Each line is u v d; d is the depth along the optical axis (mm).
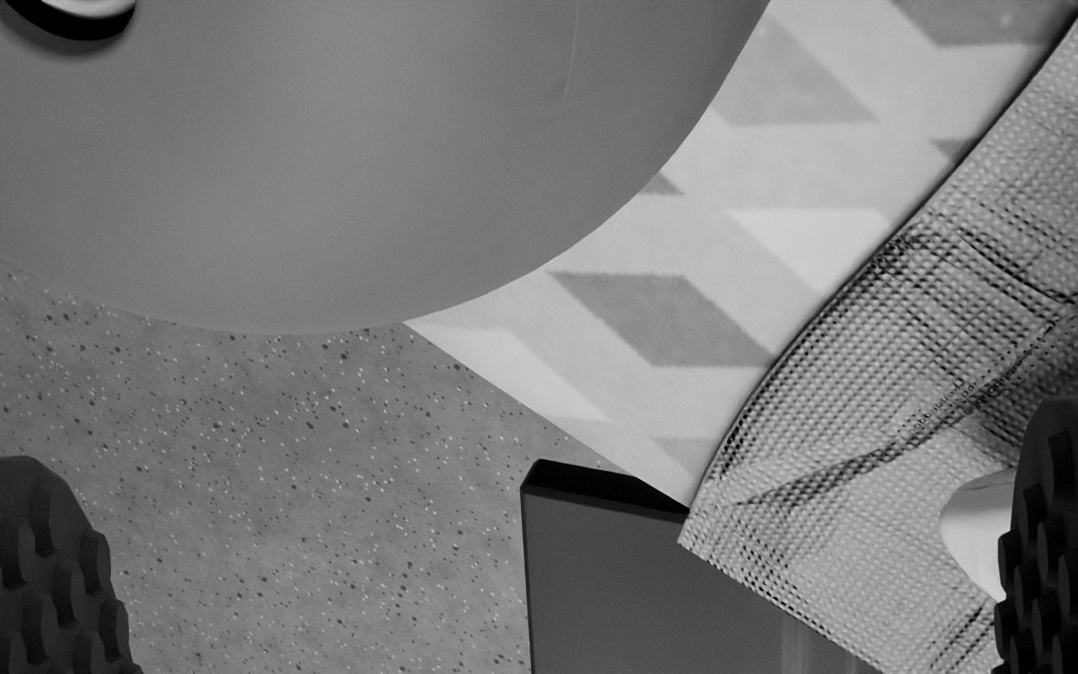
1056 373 314
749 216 321
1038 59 291
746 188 318
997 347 315
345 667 1804
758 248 323
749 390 339
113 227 169
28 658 91
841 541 347
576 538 480
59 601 95
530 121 159
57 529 94
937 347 318
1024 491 93
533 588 493
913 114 302
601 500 472
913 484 336
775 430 339
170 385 1685
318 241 166
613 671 499
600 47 157
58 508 95
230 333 1632
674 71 164
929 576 345
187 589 1814
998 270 309
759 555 355
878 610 353
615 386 347
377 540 1706
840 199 314
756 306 329
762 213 320
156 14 155
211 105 158
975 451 328
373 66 153
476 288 178
